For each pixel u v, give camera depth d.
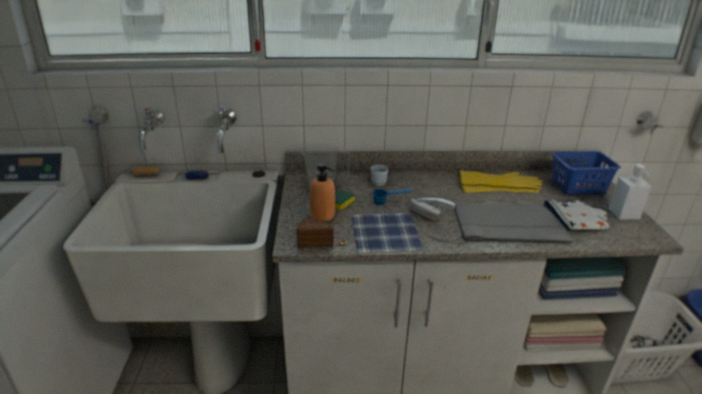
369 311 1.494
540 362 1.693
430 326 1.536
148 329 2.215
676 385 2.015
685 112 1.783
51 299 1.500
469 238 1.422
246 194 1.770
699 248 2.114
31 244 1.401
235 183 1.747
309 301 1.464
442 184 1.733
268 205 1.607
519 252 1.374
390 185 1.721
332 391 1.673
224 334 1.914
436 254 1.365
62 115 1.693
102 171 1.809
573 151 1.737
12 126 1.704
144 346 2.191
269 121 1.740
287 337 1.535
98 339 1.812
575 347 1.719
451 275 1.436
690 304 2.097
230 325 1.948
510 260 1.418
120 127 1.726
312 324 1.511
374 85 1.690
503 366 1.647
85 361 1.706
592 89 1.726
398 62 1.712
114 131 1.732
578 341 1.697
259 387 2.007
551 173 1.825
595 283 1.589
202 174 1.759
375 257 1.361
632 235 1.453
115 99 1.674
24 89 1.640
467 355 1.611
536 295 1.491
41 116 1.691
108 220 1.637
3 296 1.265
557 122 1.785
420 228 1.476
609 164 1.684
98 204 1.598
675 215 2.018
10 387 1.313
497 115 1.763
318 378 1.636
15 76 1.616
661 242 1.421
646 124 1.734
